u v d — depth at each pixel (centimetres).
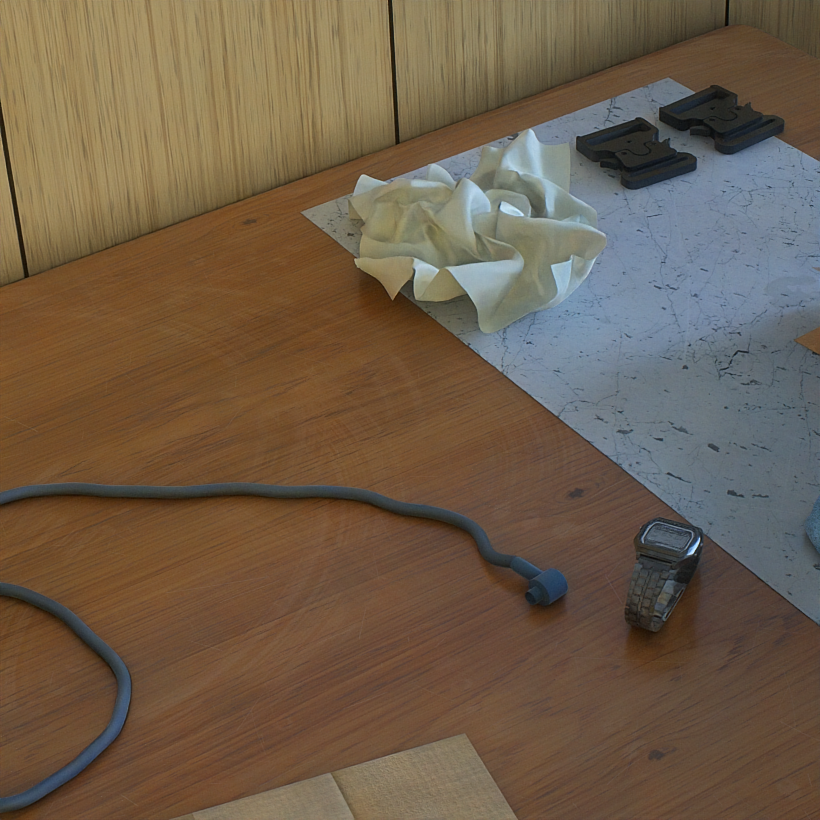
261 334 148.3
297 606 124.6
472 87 170.8
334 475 134.3
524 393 139.1
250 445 137.9
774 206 154.1
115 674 121.0
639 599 118.0
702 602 120.9
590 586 123.1
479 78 170.7
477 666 118.7
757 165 159.0
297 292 152.1
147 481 136.0
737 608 120.2
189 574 128.0
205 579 127.5
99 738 116.4
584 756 112.3
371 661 120.0
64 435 141.1
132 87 156.5
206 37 157.5
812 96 166.7
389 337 146.2
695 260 149.5
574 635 119.9
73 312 153.3
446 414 138.2
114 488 134.7
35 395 145.3
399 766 112.6
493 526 128.5
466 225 149.9
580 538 126.7
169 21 155.4
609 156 161.5
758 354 139.6
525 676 117.7
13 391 146.0
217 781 113.8
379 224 154.2
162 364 146.6
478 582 124.5
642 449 132.8
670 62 174.0
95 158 157.8
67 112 155.0
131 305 153.2
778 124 162.1
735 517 126.5
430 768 112.2
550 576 121.7
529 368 141.2
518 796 110.5
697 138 163.3
